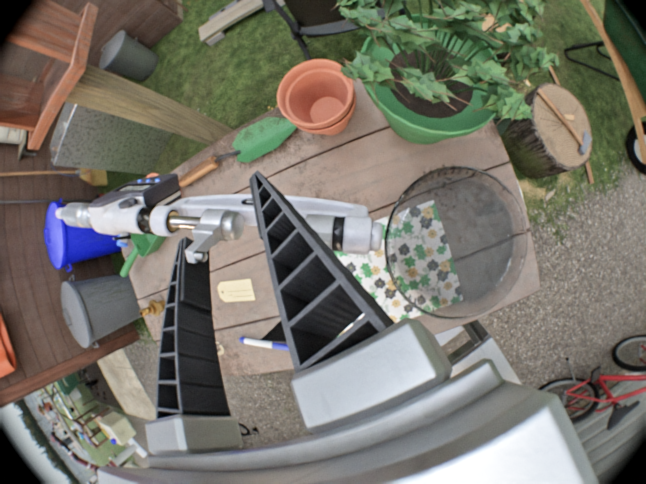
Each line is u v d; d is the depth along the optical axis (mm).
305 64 344
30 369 727
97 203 109
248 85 1397
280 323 466
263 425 1619
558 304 1099
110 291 1358
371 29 165
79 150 939
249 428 1659
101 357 1370
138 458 2502
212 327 84
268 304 531
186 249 88
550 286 1110
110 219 113
